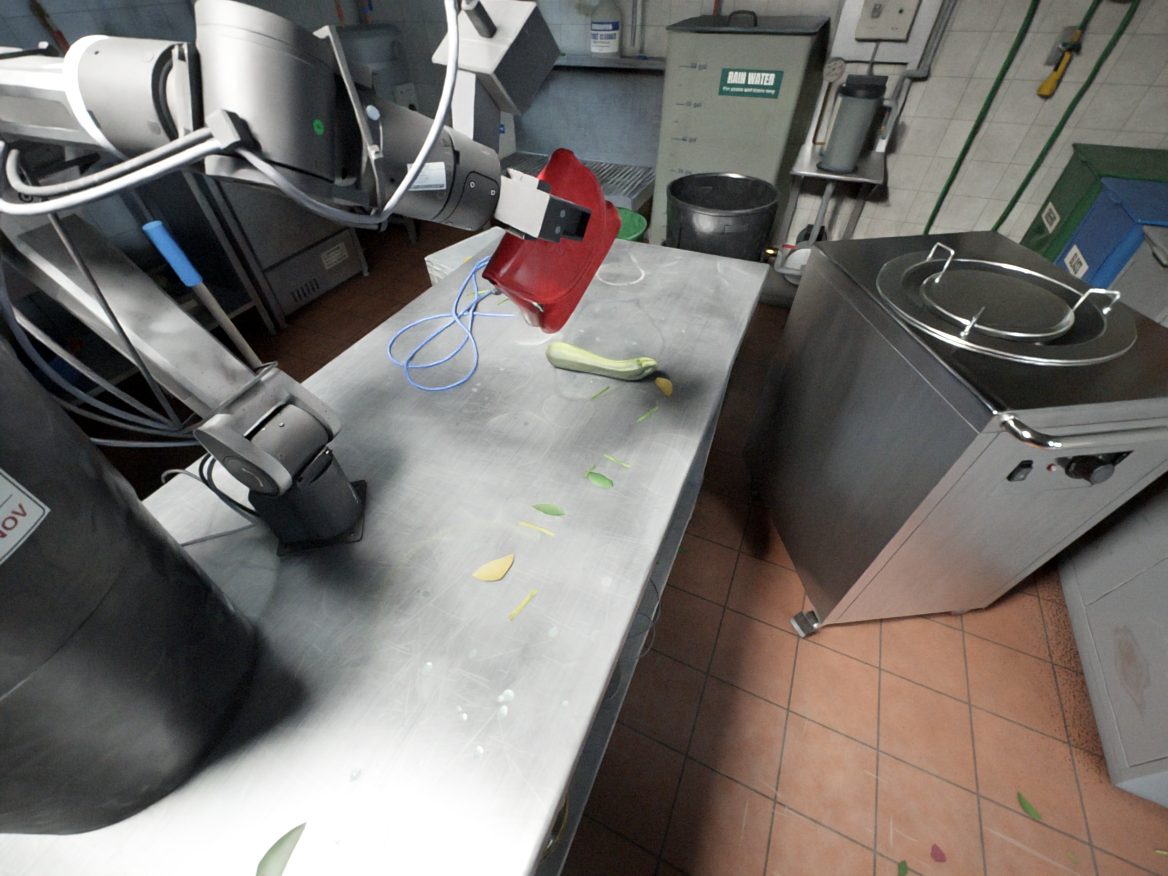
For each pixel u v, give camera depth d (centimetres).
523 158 302.3
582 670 43.7
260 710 42.1
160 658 33.1
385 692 42.8
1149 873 95.9
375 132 25.5
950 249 100.1
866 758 110.6
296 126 22.8
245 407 43.5
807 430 123.1
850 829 101.8
